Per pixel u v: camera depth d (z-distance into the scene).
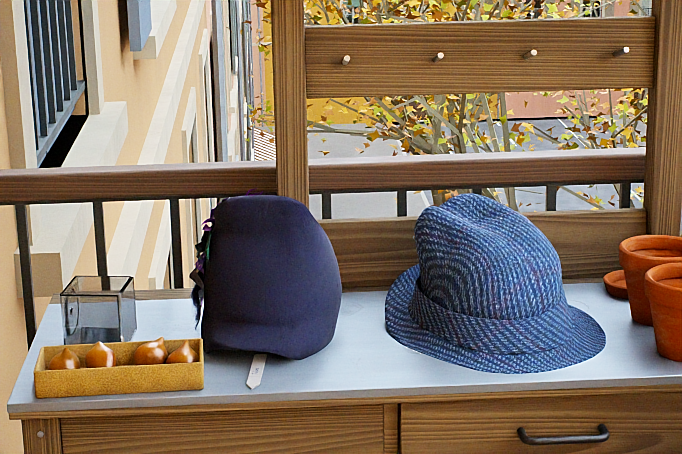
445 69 1.938
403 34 1.921
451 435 1.702
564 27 1.931
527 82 1.950
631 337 1.807
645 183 2.020
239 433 1.699
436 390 1.670
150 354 1.697
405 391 1.668
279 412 1.695
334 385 1.676
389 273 2.017
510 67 1.942
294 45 1.899
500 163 2.043
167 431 1.693
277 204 1.750
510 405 1.695
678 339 1.709
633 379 1.681
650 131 1.984
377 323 1.876
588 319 1.871
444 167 2.040
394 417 1.705
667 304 1.692
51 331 1.873
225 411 1.690
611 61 1.948
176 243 2.065
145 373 1.658
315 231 1.770
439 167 2.039
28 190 2.013
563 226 2.013
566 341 1.766
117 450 1.696
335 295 1.812
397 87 1.941
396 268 2.016
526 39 1.933
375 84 1.938
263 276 1.743
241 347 1.729
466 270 1.763
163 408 1.657
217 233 1.791
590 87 1.957
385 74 1.935
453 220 1.815
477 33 1.926
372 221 1.994
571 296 1.963
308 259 1.761
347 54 1.924
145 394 1.662
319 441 1.708
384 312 1.917
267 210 1.753
